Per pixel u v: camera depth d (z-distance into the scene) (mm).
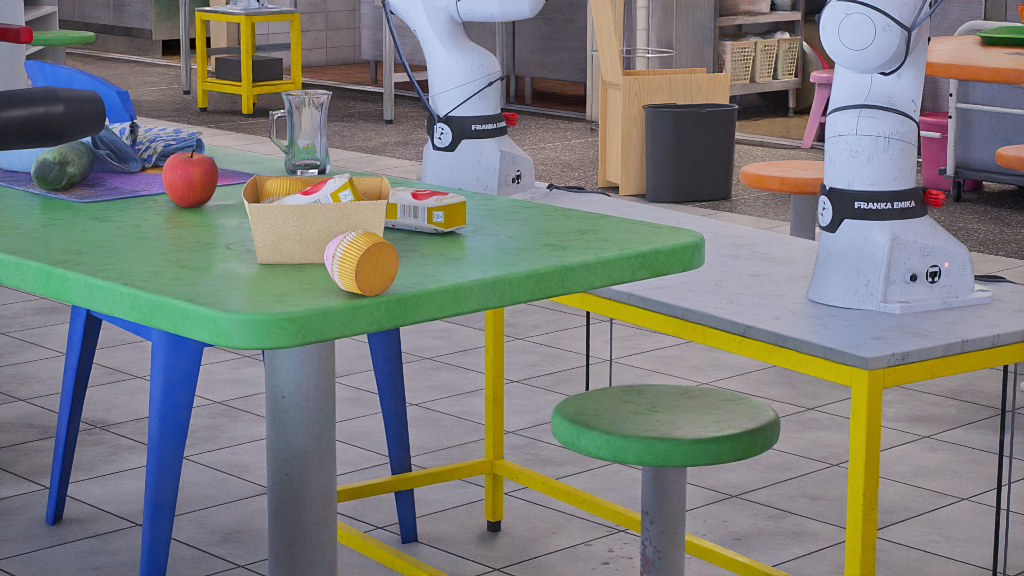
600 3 7259
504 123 3235
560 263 2147
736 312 2484
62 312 5418
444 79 3184
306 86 10729
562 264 2147
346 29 11836
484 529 3690
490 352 3606
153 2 12143
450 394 4613
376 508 3805
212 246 2229
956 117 7106
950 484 3968
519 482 3581
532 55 9912
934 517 3769
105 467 4052
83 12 12675
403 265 2131
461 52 3177
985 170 7139
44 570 3468
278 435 2360
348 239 1975
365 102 10048
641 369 4846
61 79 3309
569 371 4824
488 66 3188
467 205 2498
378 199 2292
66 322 5303
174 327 1967
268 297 1974
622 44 9276
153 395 3373
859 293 2503
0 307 5474
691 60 9206
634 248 2229
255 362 4895
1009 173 7071
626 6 9301
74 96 1016
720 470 4052
